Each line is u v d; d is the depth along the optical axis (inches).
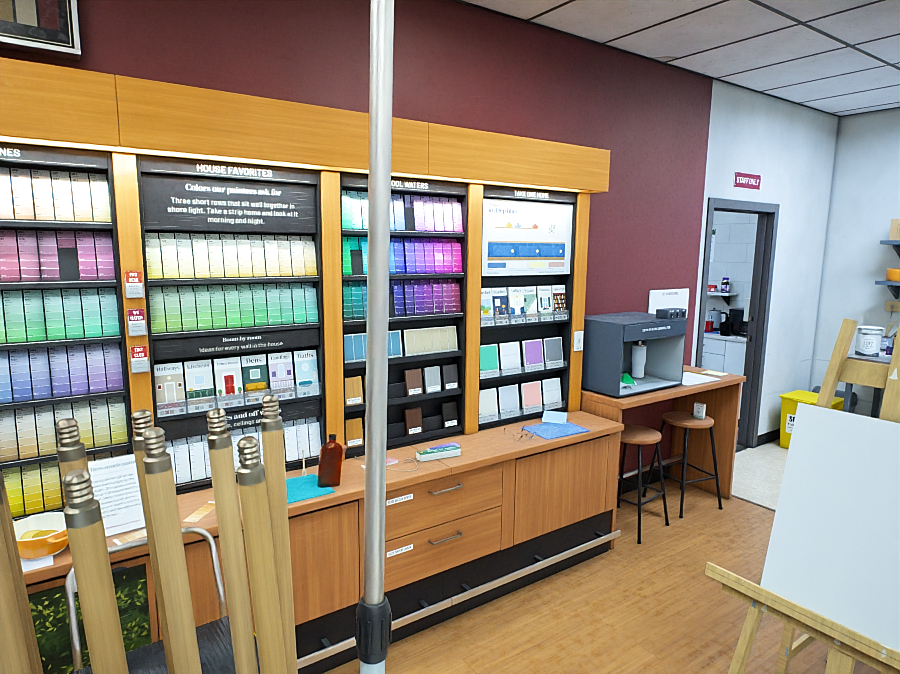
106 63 84.24
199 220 87.21
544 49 129.87
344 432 105.03
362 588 96.88
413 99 113.06
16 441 78.48
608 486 130.71
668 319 139.80
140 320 82.84
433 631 106.87
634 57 146.66
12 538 19.90
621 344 131.06
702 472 170.59
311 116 88.30
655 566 129.52
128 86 74.43
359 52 105.62
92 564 17.25
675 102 158.13
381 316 25.62
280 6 96.81
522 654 101.06
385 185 24.95
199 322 89.33
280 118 85.73
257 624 21.18
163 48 88.04
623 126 147.73
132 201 80.85
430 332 115.19
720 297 254.09
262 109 84.12
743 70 158.49
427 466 103.06
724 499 164.64
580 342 136.21
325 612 93.42
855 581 55.34
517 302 126.25
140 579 76.77
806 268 213.01
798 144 198.04
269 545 20.80
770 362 207.08
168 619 22.13
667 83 155.20
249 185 90.63
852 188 210.13
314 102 102.17
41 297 78.33
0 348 75.31
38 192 76.20
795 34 131.69
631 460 168.27
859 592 54.98
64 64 81.49
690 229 169.63
